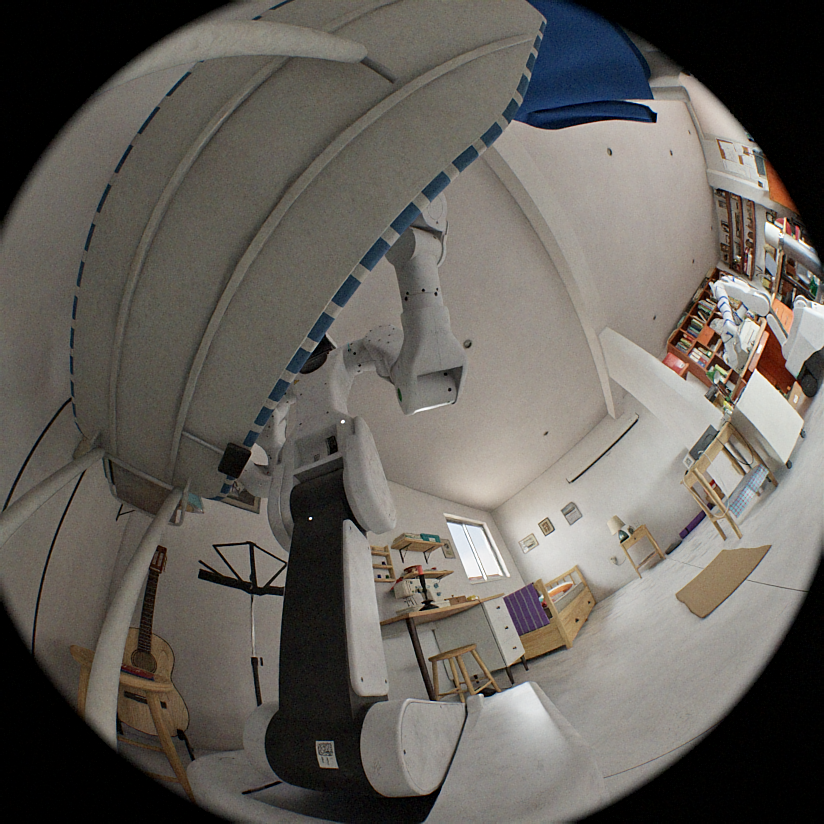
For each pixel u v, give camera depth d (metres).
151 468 0.310
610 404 3.104
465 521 3.684
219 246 0.179
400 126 0.146
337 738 0.103
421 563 2.295
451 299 1.805
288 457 0.523
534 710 0.183
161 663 0.370
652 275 1.958
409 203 0.203
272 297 0.229
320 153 0.151
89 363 0.175
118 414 0.235
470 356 2.170
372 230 0.213
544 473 3.975
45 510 0.140
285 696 0.152
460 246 1.557
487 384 2.420
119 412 0.234
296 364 0.289
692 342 2.283
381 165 0.172
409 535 2.208
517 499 4.141
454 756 0.121
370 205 0.197
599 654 0.771
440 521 3.098
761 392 0.497
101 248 0.112
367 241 0.219
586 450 3.558
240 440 0.328
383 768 0.072
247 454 0.321
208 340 0.225
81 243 0.110
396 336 0.662
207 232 0.165
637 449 2.882
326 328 0.273
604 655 0.715
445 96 0.125
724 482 1.011
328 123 0.131
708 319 2.026
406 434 2.575
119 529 0.658
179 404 0.265
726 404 0.797
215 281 0.199
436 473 3.133
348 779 0.059
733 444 0.793
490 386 2.446
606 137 0.917
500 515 4.238
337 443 0.548
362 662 0.201
